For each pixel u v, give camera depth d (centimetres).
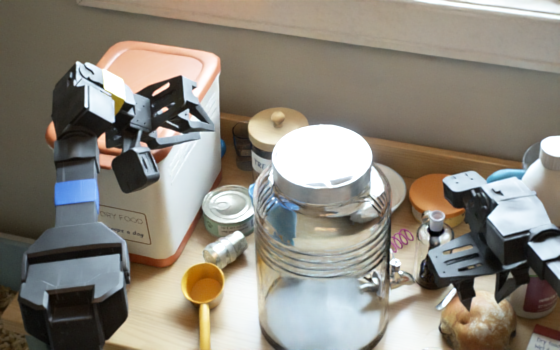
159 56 149.6
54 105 115.2
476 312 131.1
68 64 172.7
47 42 170.9
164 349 136.0
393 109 156.8
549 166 121.4
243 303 141.8
